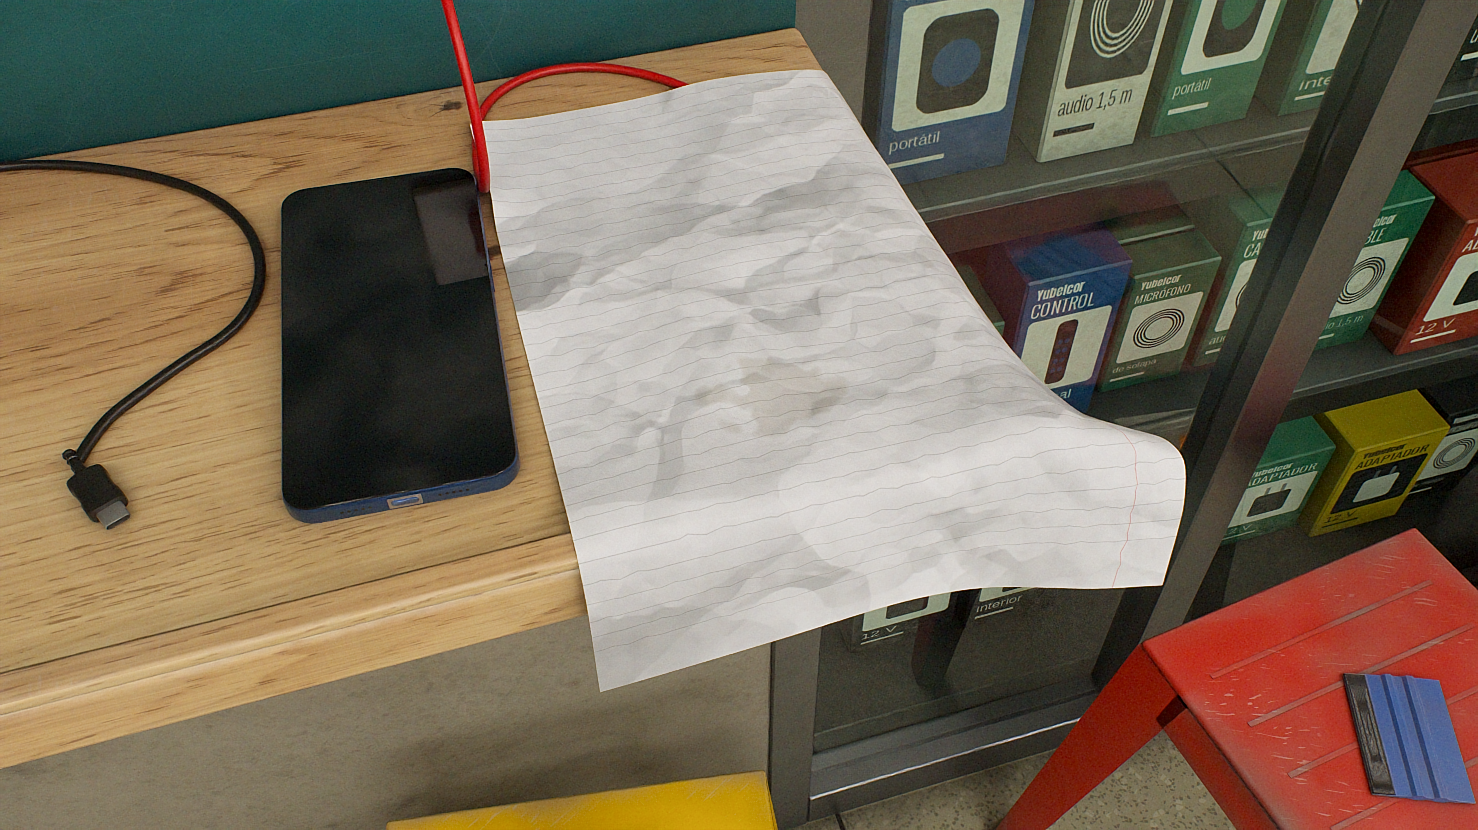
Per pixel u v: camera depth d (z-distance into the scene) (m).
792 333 0.460
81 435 0.434
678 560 0.401
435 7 0.539
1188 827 1.400
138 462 0.426
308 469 0.413
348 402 0.431
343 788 1.056
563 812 0.942
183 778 0.975
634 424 0.432
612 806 0.945
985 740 1.402
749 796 0.950
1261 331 0.995
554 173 0.524
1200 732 0.994
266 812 1.047
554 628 0.977
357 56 0.544
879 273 0.483
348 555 0.401
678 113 0.547
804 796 1.347
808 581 0.428
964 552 0.446
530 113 0.552
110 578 0.396
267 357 0.458
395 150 0.536
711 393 0.436
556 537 0.398
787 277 0.480
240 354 0.459
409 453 0.417
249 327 0.468
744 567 0.412
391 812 1.109
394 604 0.383
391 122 0.548
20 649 0.380
